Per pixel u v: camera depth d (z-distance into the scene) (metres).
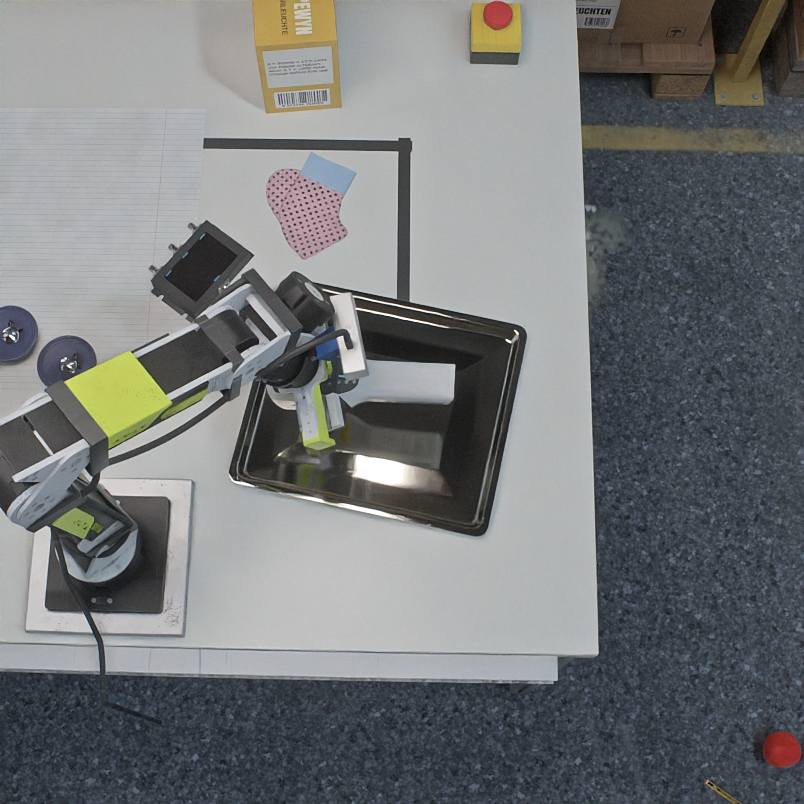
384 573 1.577
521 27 1.821
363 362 1.352
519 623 1.559
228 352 1.254
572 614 1.562
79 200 1.734
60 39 1.814
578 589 1.572
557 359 1.665
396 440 1.626
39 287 1.694
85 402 1.173
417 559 1.583
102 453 1.169
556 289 1.695
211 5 1.832
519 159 1.755
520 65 1.801
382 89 1.788
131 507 1.568
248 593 1.569
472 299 1.690
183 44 1.811
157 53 1.807
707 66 2.473
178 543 1.570
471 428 1.634
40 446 1.135
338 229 1.705
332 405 1.433
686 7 2.352
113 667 1.544
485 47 1.759
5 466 1.163
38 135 1.765
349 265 1.705
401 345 1.668
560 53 1.808
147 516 1.565
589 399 1.648
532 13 1.828
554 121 1.773
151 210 1.729
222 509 1.602
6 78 1.794
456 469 1.617
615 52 2.466
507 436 1.632
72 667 1.543
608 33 2.439
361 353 1.355
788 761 2.147
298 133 1.766
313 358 1.380
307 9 1.631
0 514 1.599
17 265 1.704
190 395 1.226
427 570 1.579
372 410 1.638
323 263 1.706
